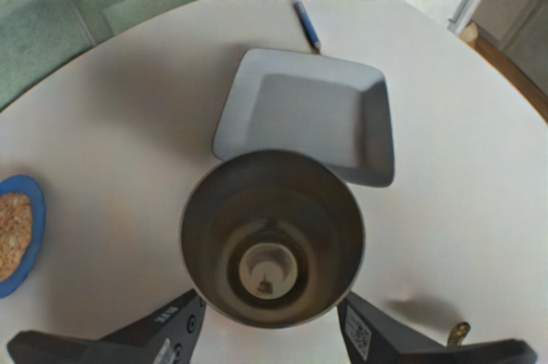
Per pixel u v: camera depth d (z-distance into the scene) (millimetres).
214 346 184
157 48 298
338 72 258
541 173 239
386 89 240
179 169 233
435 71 289
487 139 252
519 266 200
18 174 236
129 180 230
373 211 219
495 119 265
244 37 301
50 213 219
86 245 209
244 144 232
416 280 199
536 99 1332
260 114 245
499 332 180
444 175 233
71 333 183
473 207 221
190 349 101
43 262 203
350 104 251
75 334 183
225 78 272
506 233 212
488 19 1425
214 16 323
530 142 256
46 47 335
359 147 233
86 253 206
